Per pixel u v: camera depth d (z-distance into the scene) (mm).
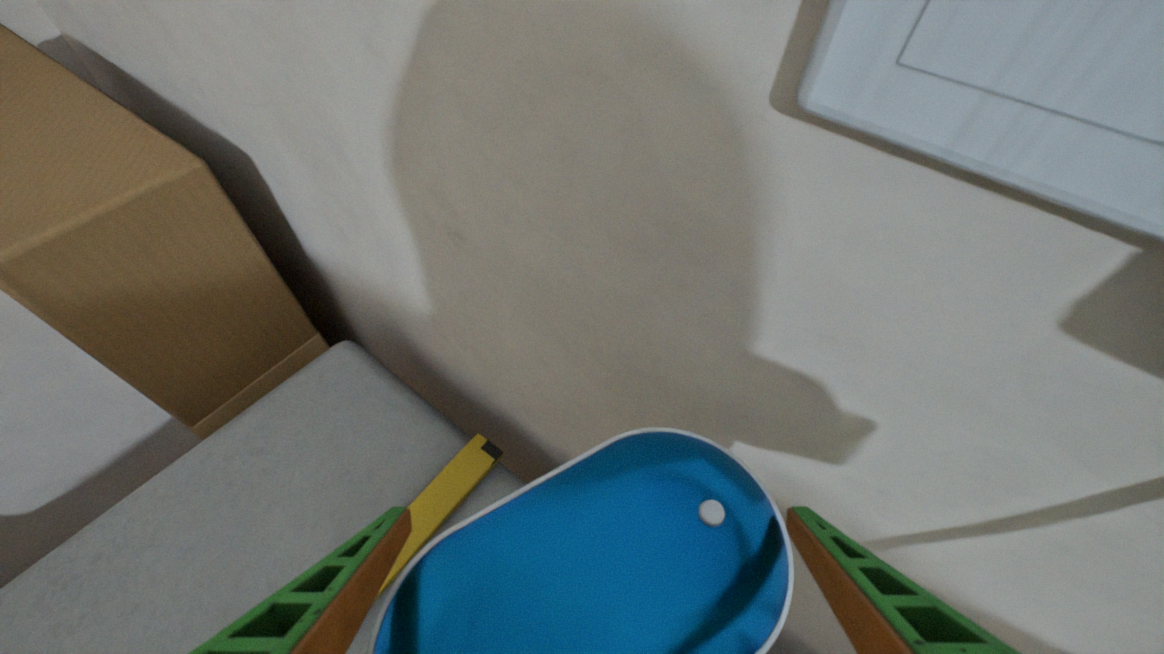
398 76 157
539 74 120
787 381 132
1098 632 119
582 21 103
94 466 666
